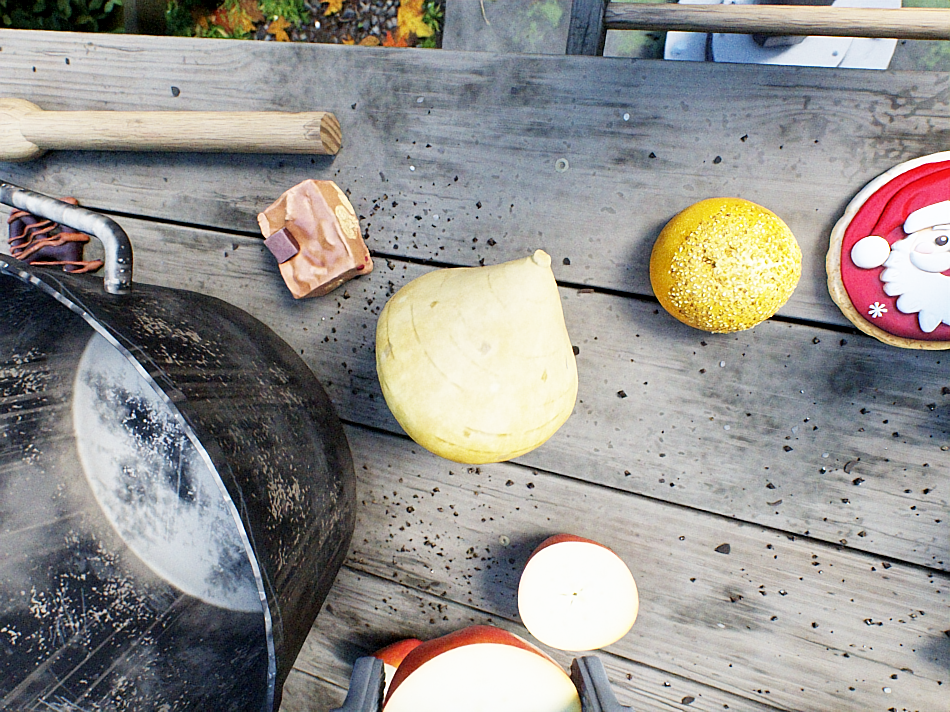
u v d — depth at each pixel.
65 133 0.402
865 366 0.305
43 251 0.451
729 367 0.327
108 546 0.519
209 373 0.304
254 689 0.398
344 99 0.358
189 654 0.469
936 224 0.266
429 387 0.259
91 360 0.485
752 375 0.324
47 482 0.496
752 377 0.324
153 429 0.483
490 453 0.272
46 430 0.491
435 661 0.203
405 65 0.341
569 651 0.413
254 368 0.347
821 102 0.281
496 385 0.261
